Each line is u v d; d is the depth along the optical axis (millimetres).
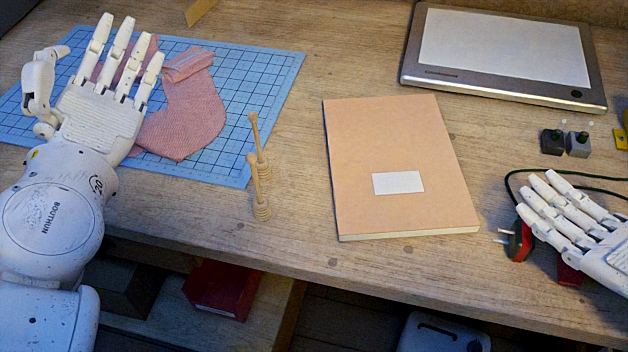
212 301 1195
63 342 292
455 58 704
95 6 886
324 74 724
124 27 459
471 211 529
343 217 529
